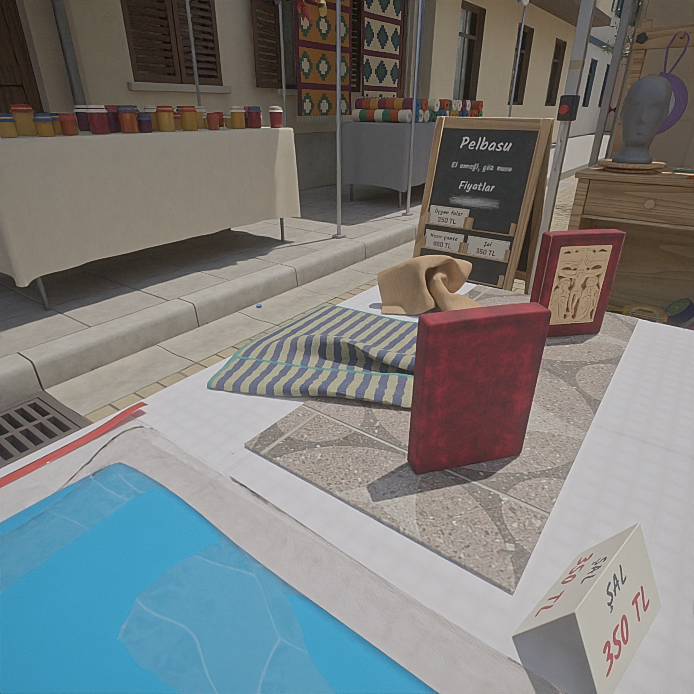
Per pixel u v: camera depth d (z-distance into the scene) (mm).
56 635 223
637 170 1735
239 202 2929
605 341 544
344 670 218
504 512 313
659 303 2132
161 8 3772
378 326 578
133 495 299
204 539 277
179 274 2760
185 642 226
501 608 255
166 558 262
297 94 4751
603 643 217
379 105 4459
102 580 247
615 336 556
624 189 1725
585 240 503
